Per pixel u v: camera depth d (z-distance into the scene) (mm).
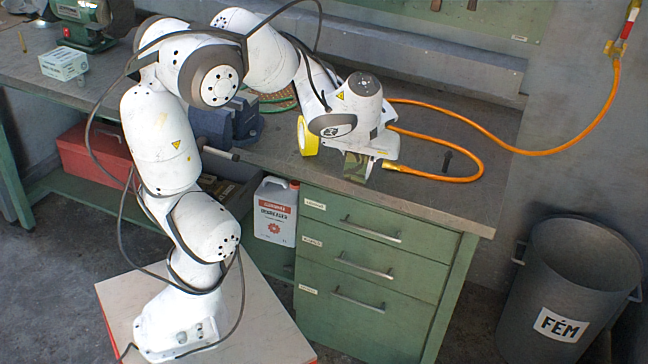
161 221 1007
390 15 1847
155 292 1298
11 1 2226
